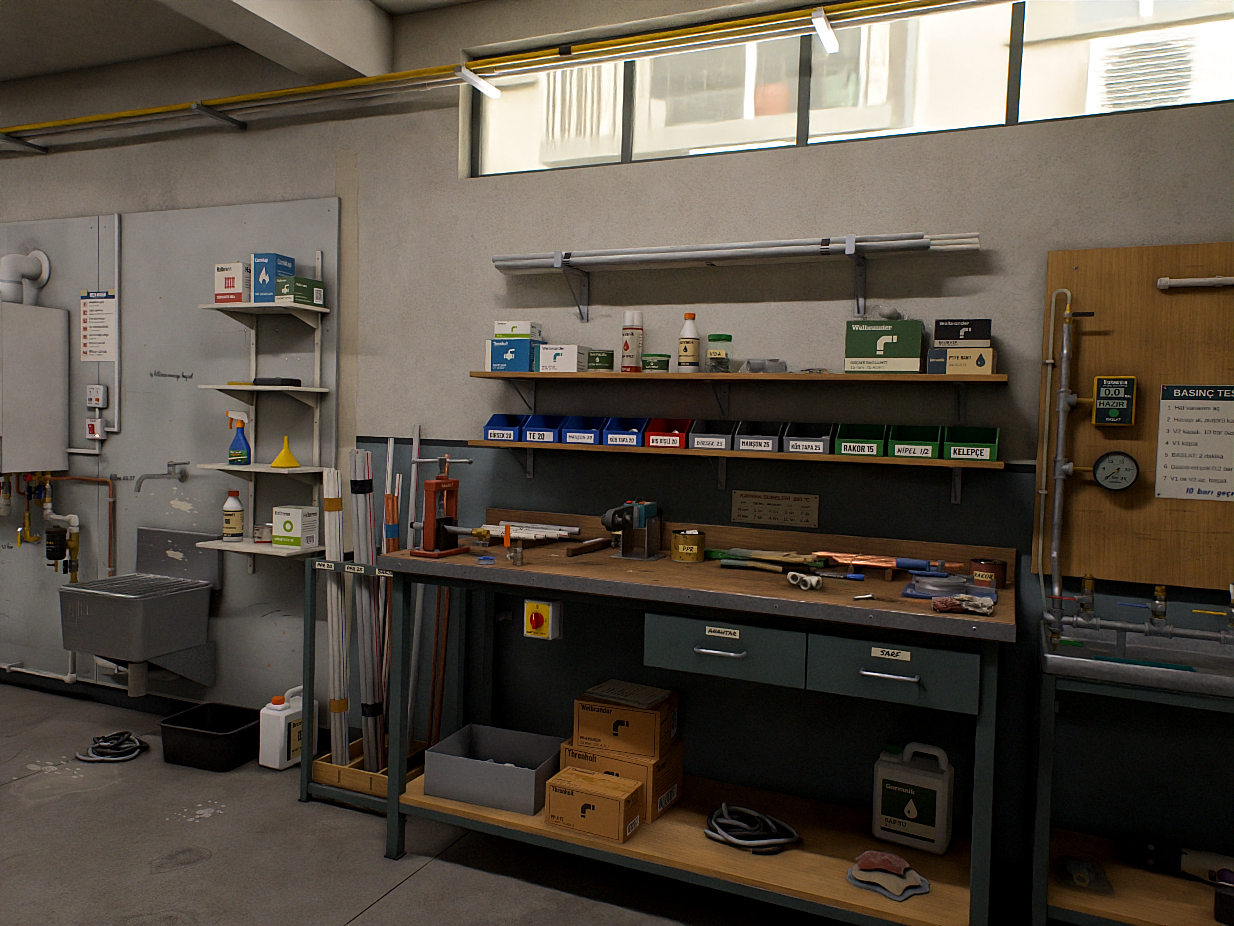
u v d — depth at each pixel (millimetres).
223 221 3657
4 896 2468
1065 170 2466
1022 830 2556
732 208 2836
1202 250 2314
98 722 3802
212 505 3726
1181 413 2339
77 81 3986
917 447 2438
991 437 2538
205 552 3708
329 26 3026
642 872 2660
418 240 3308
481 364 3217
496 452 3203
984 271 2552
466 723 3256
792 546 2764
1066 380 2402
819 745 2775
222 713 3594
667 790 2643
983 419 2563
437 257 3278
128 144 3878
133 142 3866
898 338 2487
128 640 3393
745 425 2729
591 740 2633
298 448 3538
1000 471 2550
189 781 3225
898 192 2638
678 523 2909
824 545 2725
